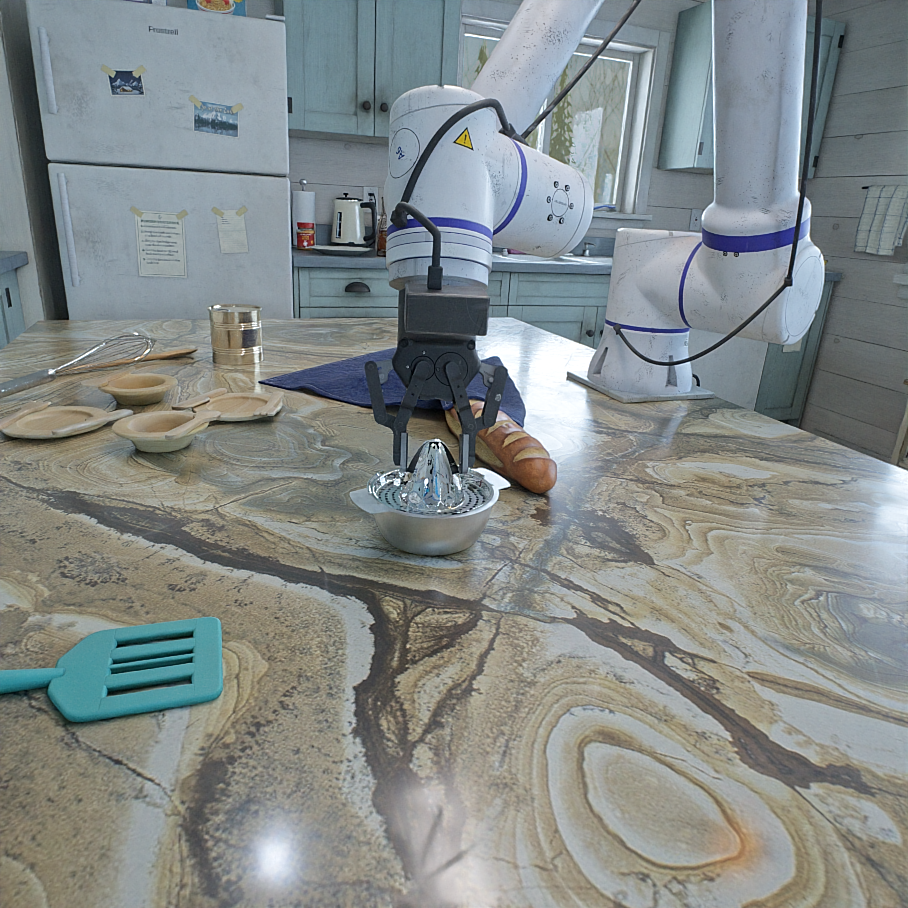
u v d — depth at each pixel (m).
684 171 3.558
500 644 0.496
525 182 0.624
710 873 0.328
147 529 0.636
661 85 3.356
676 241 1.122
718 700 0.449
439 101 0.564
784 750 0.409
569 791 0.371
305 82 2.554
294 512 0.688
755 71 0.860
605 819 0.355
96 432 0.884
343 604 0.535
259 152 2.191
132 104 2.026
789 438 1.025
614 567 0.615
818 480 0.858
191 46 2.026
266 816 0.346
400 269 0.586
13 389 0.980
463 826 0.346
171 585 0.547
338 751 0.390
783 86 0.867
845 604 0.574
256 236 2.277
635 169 3.504
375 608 0.532
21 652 0.457
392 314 2.696
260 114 2.154
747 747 0.410
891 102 3.096
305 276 2.529
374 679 0.452
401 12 2.582
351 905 0.303
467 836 0.341
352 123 2.654
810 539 0.692
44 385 1.082
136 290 2.208
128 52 1.977
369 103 2.622
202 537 0.627
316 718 0.414
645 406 1.157
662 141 3.464
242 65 2.089
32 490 0.703
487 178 0.590
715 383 3.385
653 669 0.477
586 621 0.530
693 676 0.472
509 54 0.765
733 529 0.706
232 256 2.273
